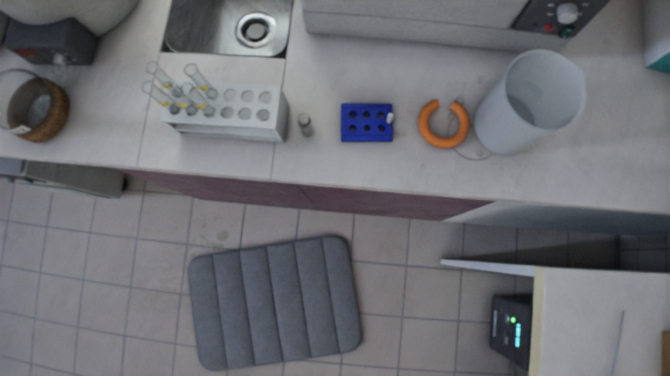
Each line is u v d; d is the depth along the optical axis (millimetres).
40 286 1453
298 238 1488
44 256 1474
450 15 552
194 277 1448
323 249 1471
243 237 1489
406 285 1459
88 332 1425
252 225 1497
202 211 1505
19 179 1056
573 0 483
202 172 614
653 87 638
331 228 1495
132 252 1478
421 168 614
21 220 1498
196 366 1408
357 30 616
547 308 578
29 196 1515
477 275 1464
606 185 609
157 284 1458
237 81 639
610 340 568
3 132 626
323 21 598
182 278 1464
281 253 1462
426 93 635
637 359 562
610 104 632
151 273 1465
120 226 1495
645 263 1311
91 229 1493
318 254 1463
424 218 1335
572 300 579
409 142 621
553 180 611
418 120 618
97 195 1335
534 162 615
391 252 1479
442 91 635
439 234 1490
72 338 1420
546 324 574
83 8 571
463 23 568
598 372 560
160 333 1428
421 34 610
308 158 617
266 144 621
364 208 1188
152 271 1466
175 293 1454
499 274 1464
